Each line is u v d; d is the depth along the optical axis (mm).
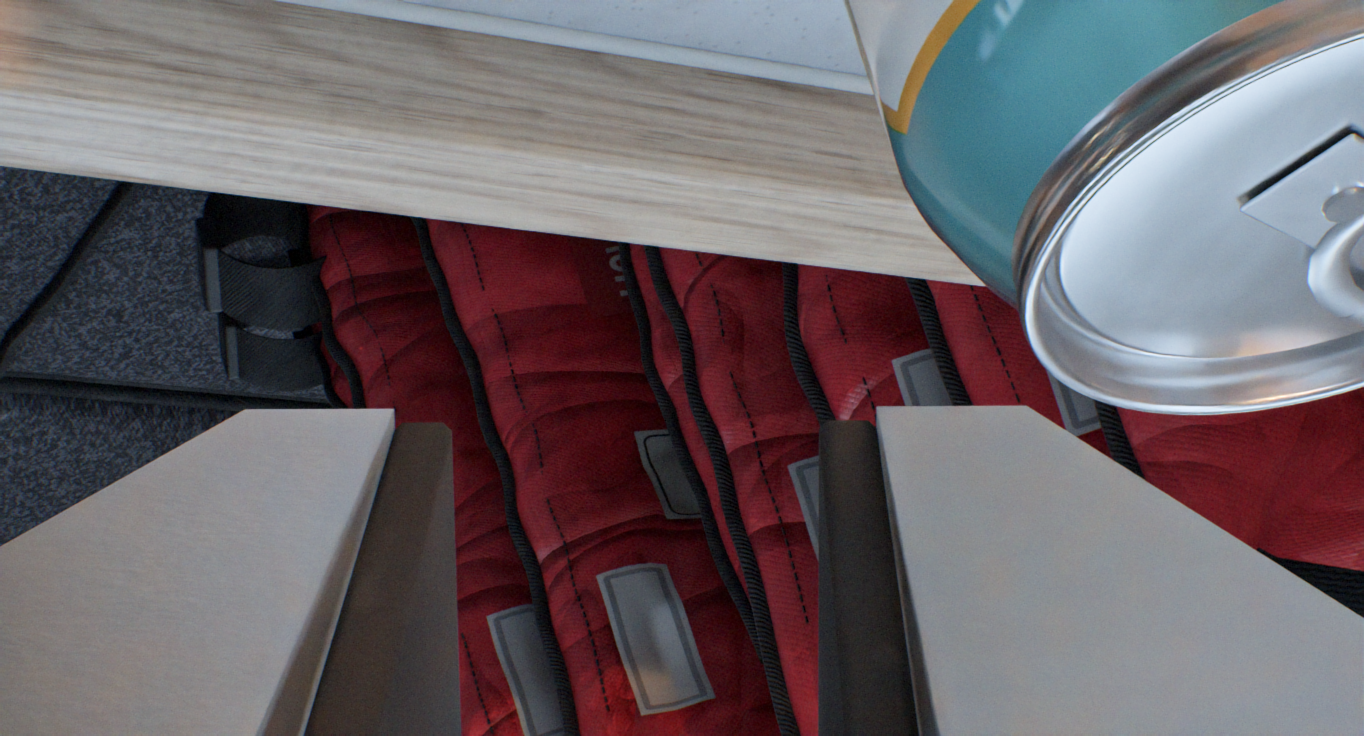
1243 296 272
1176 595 93
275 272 1176
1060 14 246
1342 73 247
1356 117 253
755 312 914
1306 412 722
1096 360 276
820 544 115
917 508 102
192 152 439
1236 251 266
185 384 1384
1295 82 247
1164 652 88
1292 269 270
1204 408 281
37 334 1330
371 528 106
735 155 477
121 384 1385
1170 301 270
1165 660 87
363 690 93
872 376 839
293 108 438
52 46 421
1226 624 90
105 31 427
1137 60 244
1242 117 249
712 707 877
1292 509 706
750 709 876
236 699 84
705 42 481
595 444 979
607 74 471
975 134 255
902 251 504
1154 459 731
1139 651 88
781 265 926
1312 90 248
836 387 845
